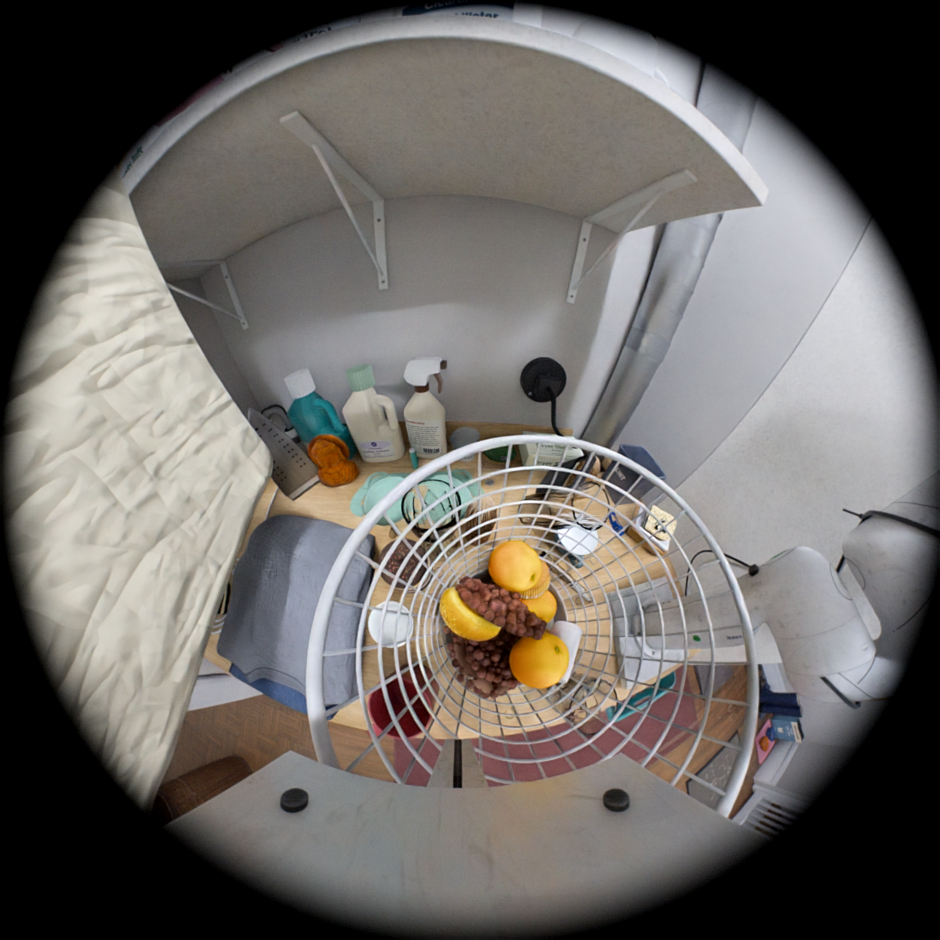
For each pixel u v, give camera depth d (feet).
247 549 0.687
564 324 1.129
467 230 0.668
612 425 1.480
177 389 0.178
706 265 0.482
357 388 1.163
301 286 0.743
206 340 0.618
